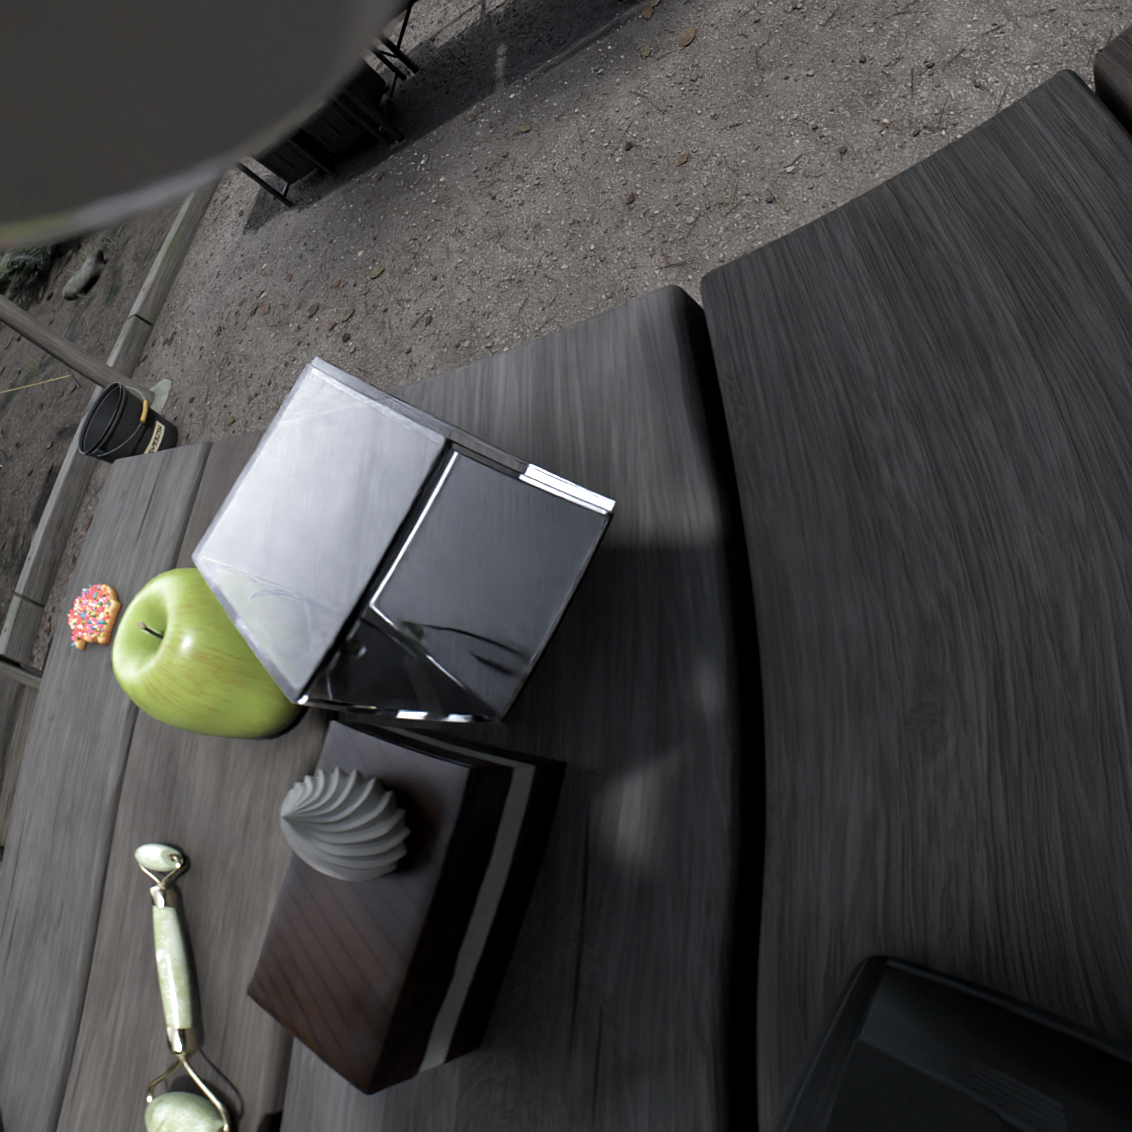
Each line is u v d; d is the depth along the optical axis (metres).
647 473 0.167
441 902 0.058
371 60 3.081
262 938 0.063
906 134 0.929
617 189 1.354
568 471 0.185
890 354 0.142
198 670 0.141
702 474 0.156
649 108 1.464
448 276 1.541
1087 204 0.121
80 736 0.187
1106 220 0.114
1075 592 0.062
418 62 2.648
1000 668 0.061
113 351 2.507
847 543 0.113
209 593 0.169
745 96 1.269
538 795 0.094
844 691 0.084
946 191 0.160
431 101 2.306
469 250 1.559
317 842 0.070
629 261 1.189
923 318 0.141
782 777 0.073
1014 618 0.069
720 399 0.188
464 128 2.006
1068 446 0.089
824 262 0.176
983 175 0.153
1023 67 0.821
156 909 0.070
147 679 0.135
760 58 1.310
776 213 1.026
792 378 0.158
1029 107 0.153
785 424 0.149
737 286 0.194
